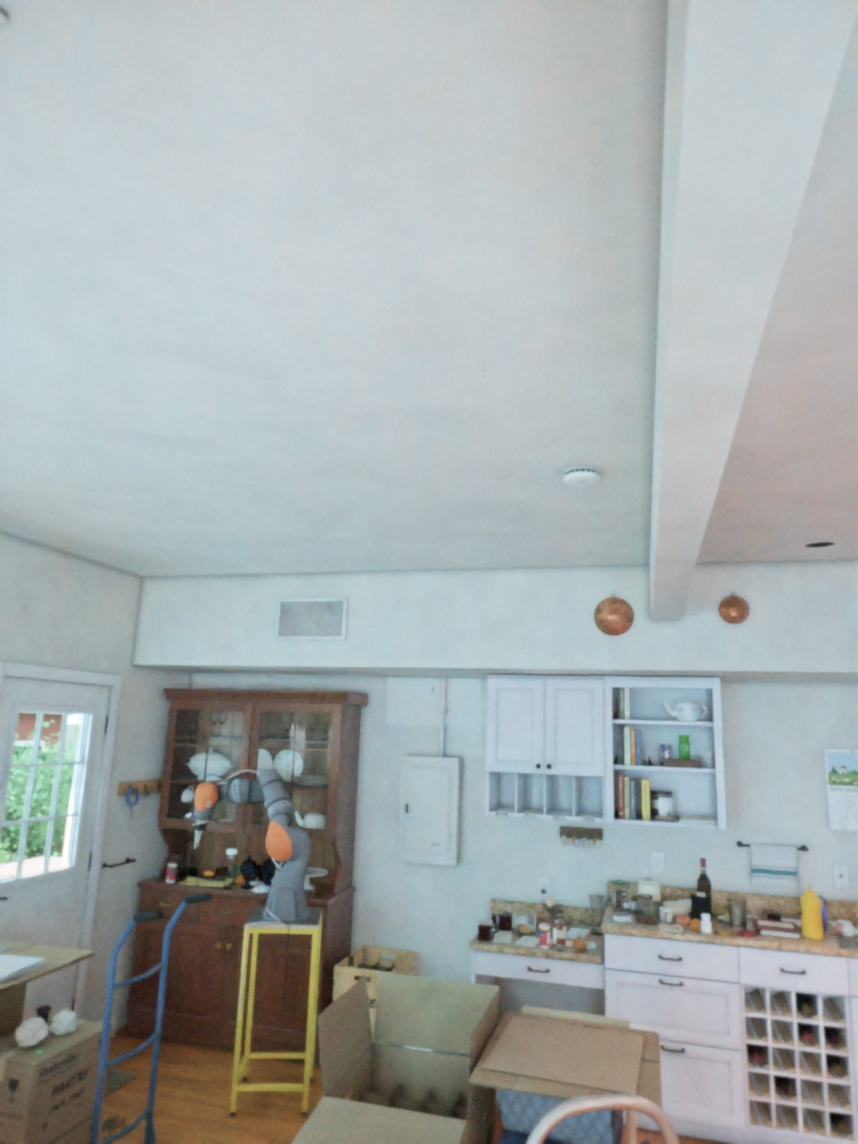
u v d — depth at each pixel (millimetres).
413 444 2461
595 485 2801
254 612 4615
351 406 2186
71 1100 2884
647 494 2884
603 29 995
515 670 4249
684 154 806
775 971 3543
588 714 4309
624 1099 1806
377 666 4337
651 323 1695
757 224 911
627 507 3056
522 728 4390
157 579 4846
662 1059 3596
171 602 4784
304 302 1659
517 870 4538
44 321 1775
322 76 1081
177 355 1918
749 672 3885
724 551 3711
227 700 4906
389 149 1213
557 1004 4332
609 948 3748
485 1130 2443
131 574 4775
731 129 771
